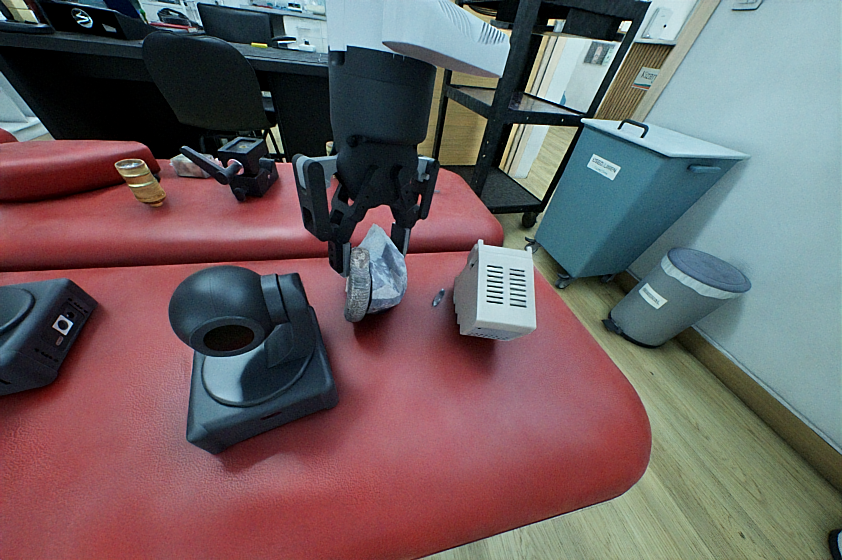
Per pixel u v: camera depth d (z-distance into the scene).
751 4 0.909
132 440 0.191
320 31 3.285
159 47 0.958
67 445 0.185
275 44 1.468
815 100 0.806
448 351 0.273
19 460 0.177
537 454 0.216
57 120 1.148
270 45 1.685
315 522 0.175
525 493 0.205
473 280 0.245
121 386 0.215
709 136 1.045
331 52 0.162
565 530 0.680
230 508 0.173
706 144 0.980
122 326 0.254
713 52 1.015
